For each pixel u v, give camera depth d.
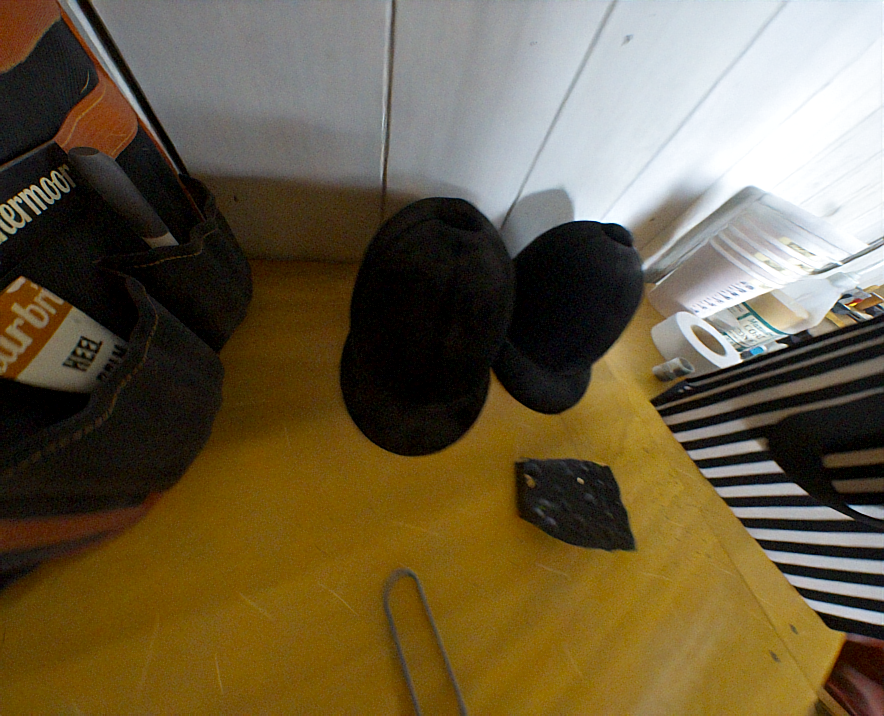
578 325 0.251
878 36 0.253
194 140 0.203
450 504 0.218
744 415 0.283
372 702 0.143
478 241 0.176
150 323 0.126
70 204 0.116
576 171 0.316
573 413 0.317
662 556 0.243
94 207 0.129
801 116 0.318
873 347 0.216
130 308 0.143
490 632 0.176
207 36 0.160
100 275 0.128
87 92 0.127
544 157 0.290
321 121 0.214
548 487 0.231
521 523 0.225
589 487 0.243
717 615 0.225
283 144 0.221
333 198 0.275
